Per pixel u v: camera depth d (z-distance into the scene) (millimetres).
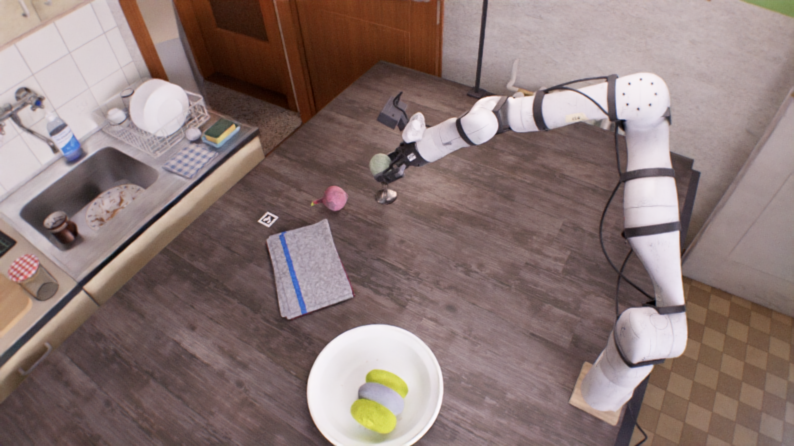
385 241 1346
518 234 1347
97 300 1330
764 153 1589
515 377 1068
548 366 1082
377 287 1244
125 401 1050
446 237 1348
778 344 1928
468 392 1050
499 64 2105
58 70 1499
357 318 1185
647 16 1625
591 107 825
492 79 2180
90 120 1677
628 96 784
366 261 1302
